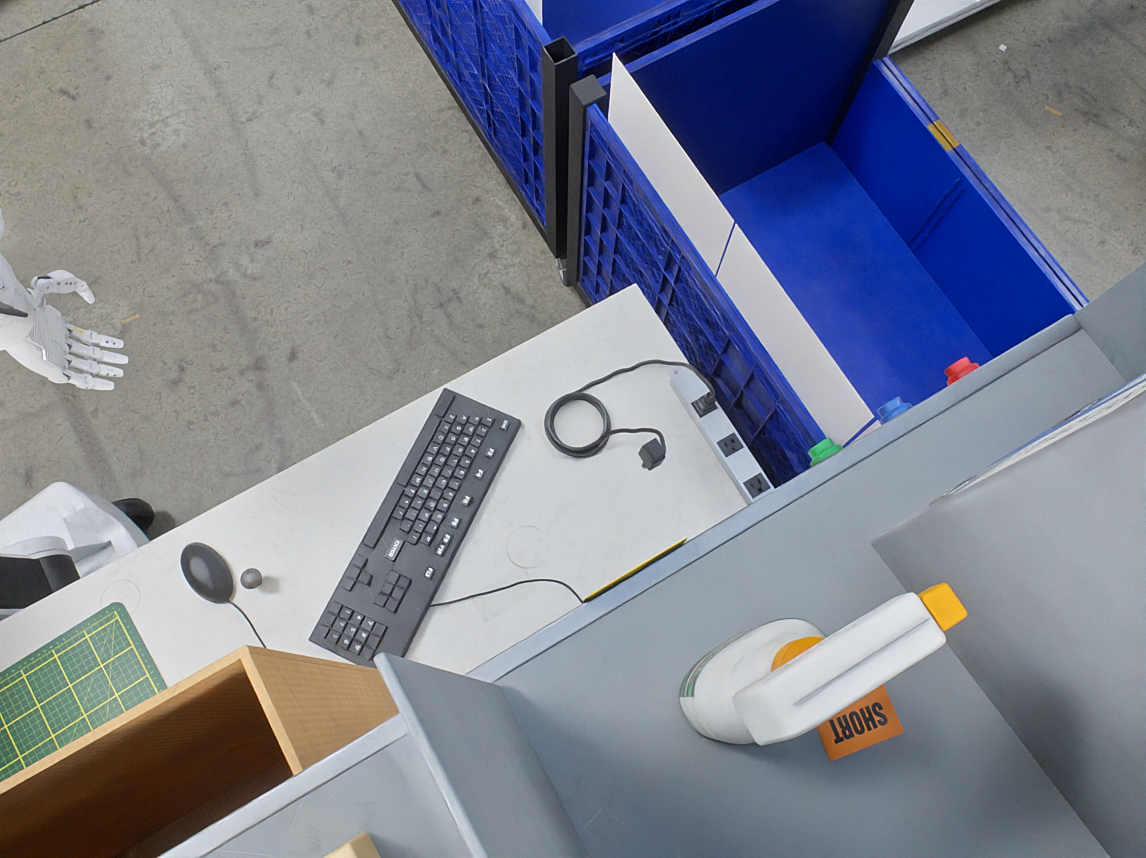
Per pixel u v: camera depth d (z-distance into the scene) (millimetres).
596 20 2603
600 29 2594
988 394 645
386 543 1417
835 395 1382
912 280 2368
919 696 581
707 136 2096
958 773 567
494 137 2423
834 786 563
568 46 1720
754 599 598
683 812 557
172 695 628
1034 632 483
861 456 628
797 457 1619
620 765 565
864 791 563
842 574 604
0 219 966
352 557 1412
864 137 2334
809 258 2382
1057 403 643
